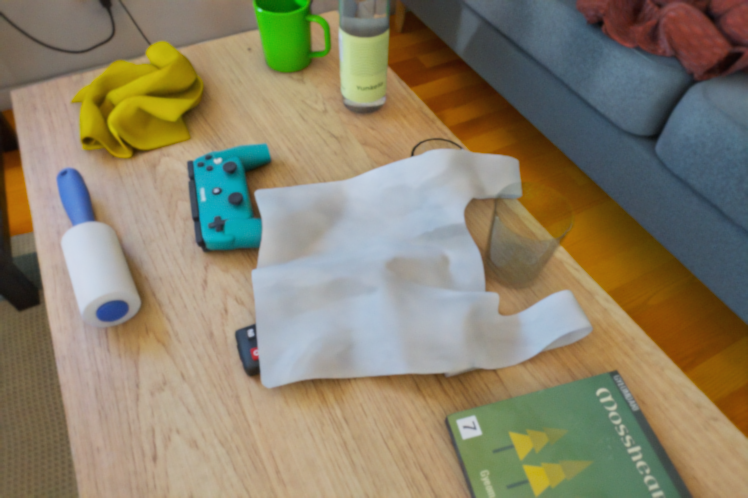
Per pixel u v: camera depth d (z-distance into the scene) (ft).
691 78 2.645
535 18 3.249
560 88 3.322
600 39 2.868
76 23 4.284
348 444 1.435
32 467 2.659
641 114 2.822
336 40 2.736
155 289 1.740
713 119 2.443
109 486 1.356
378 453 1.422
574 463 1.370
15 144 4.128
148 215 1.945
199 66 2.560
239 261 1.820
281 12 2.526
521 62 3.570
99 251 1.634
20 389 2.915
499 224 1.953
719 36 2.497
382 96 2.308
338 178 2.089
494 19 3.620
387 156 2.177
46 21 4.172
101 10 4.300
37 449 2.715
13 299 3.126
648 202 3.003
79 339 1.619
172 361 1.579
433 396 1.527
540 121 3.608
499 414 1.448
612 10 2.718
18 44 4.198
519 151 4.286
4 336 3.117
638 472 1.359
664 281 3.491
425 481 1.380
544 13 3.170
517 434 1.414
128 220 1.927
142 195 2.008
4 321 3.179
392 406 1.505
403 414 1.491
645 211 3.047
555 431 1.421
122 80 2.311
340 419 1.479
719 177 2.513
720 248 2.685
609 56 2.849
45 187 2.024
